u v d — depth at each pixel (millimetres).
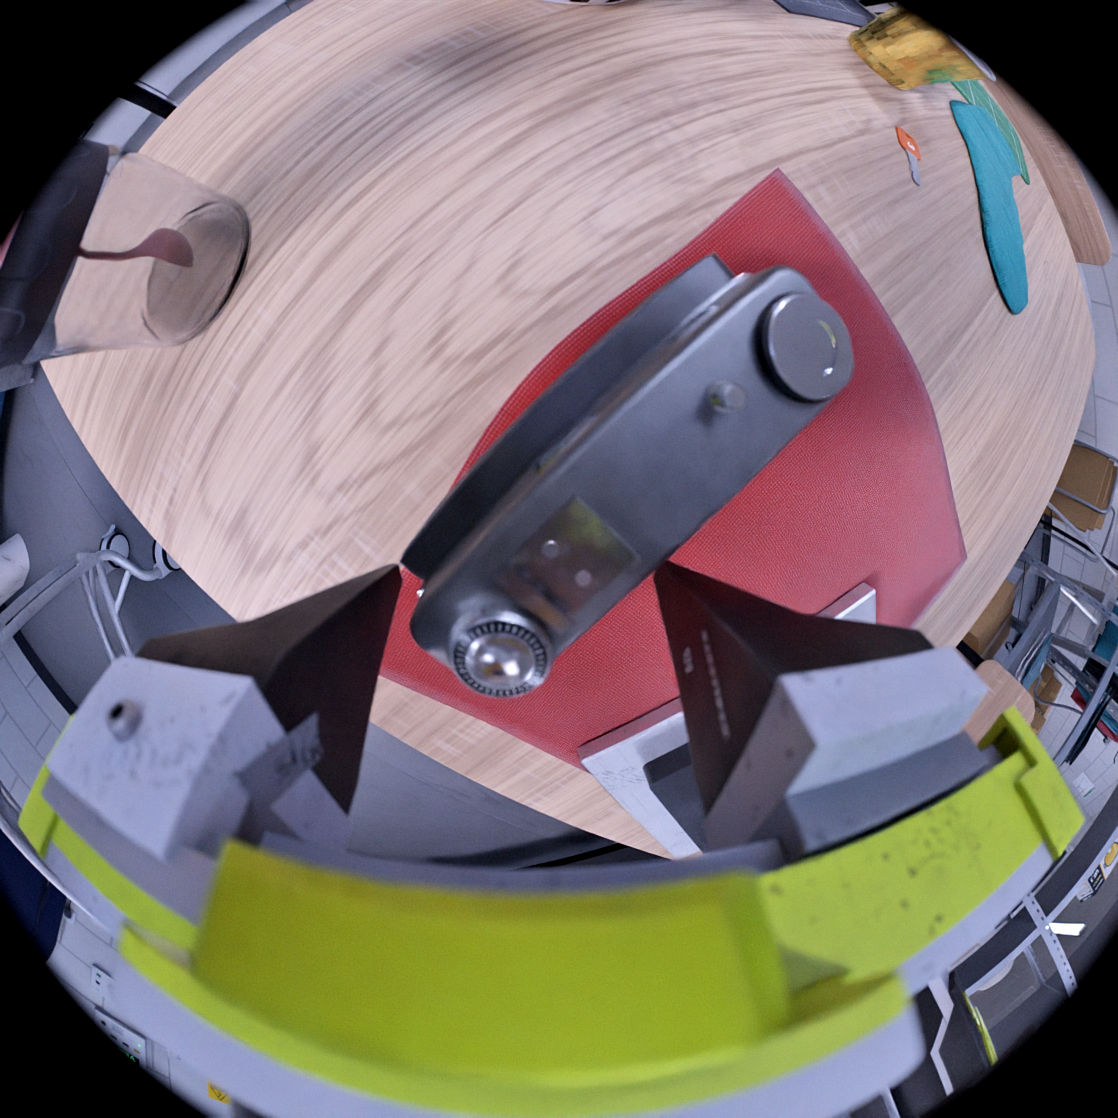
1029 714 313
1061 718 1646
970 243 114
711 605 71
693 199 112
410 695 189
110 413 97
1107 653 731
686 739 213
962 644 473
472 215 107
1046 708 1569
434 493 151
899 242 120
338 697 65
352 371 125
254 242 90
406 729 198
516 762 221
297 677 52
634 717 215
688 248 120
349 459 139
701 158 102
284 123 62
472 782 1294
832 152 96
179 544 135
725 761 59
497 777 225
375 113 74
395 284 114
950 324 142
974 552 224
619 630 188
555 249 118
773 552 184
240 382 115
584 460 74
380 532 153
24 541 537
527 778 229
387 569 95
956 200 98
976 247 115
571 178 104
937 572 218
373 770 1212
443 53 61
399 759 1201
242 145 60
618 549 77
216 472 127
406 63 60
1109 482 605
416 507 152
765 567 187
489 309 125
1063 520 831
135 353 91
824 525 183
